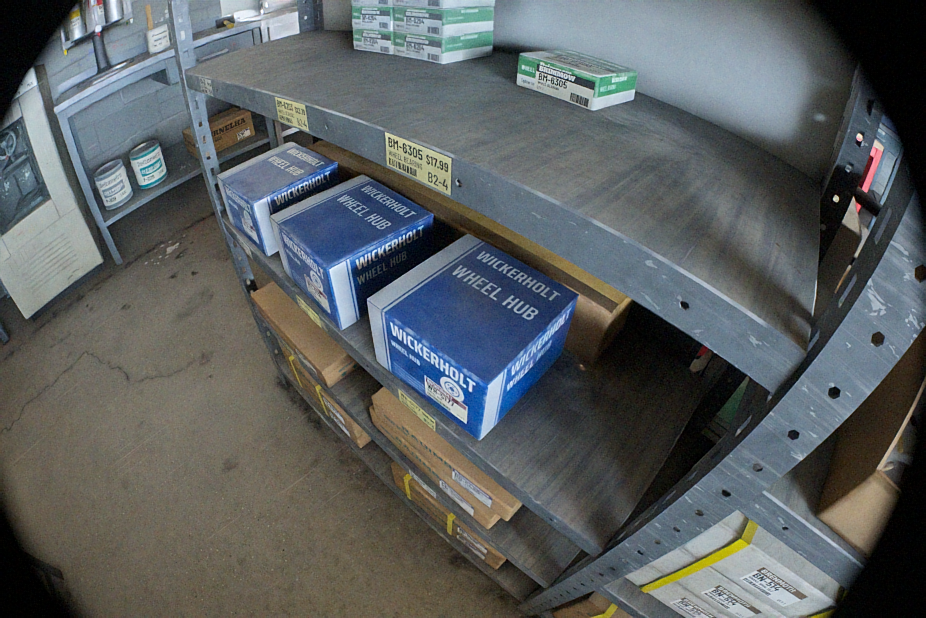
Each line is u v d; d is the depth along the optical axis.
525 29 0.455
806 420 0.157
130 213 1.975
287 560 0.873
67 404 1.104
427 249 0.632
